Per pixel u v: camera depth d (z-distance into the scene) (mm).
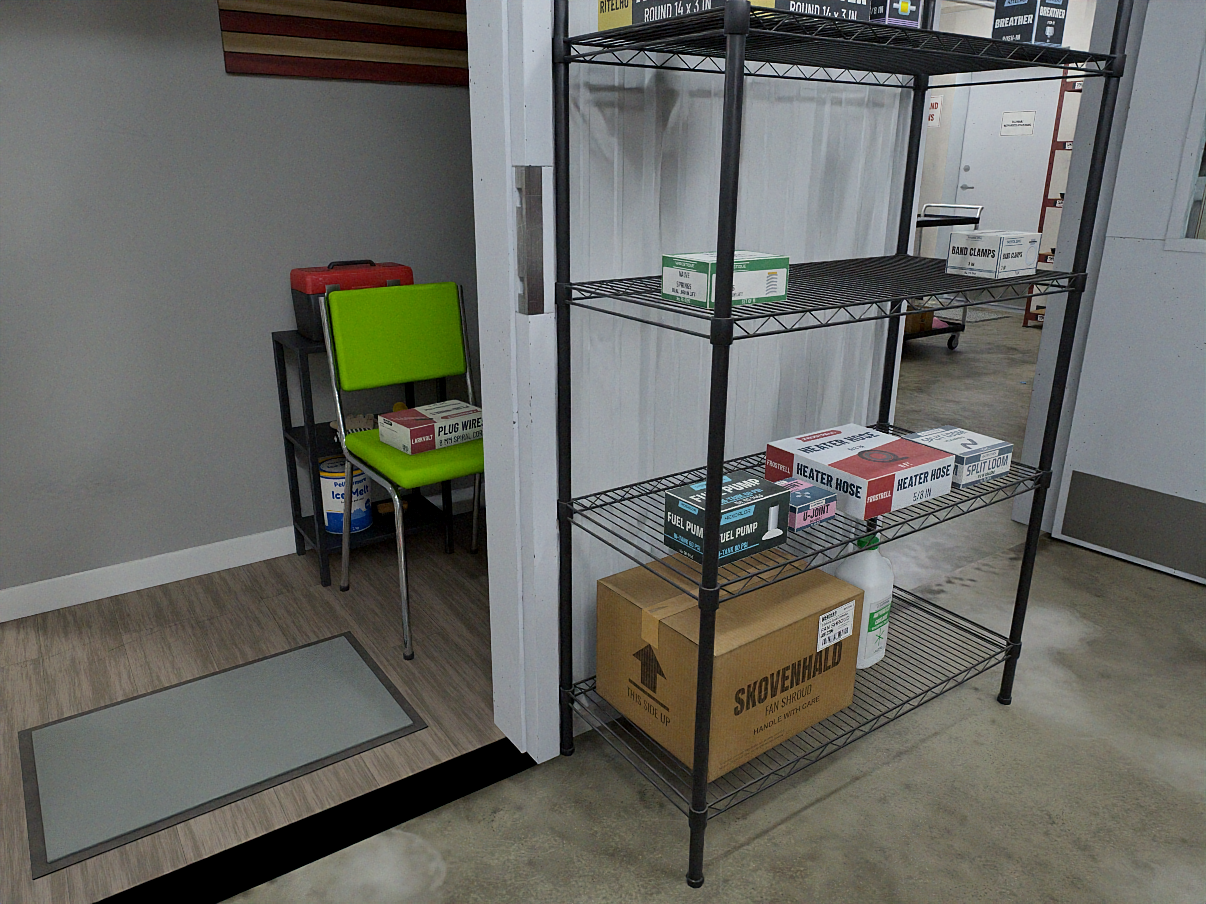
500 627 1817
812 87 1825
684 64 1625
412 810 1673
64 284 2233
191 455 2520
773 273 1331
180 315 2407
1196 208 2956
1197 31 2321
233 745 1845
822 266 1826
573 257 1599
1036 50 1495
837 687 1697
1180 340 2493
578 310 1636
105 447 2386
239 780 1741
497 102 1454
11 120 2085
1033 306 7064
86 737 1868
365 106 2544
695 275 1293
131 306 2333
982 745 1874
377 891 1492
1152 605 2471
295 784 1742
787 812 1678
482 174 1542
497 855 1571
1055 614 2419
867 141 1959
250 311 2509
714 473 1268
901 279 1646
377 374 2357
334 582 2574
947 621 2124
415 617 2380
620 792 1729
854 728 1674
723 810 1500
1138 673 2142
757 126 1767
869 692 2059
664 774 1781
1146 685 2093
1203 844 1605
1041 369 2877
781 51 1540
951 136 7445
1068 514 2834
